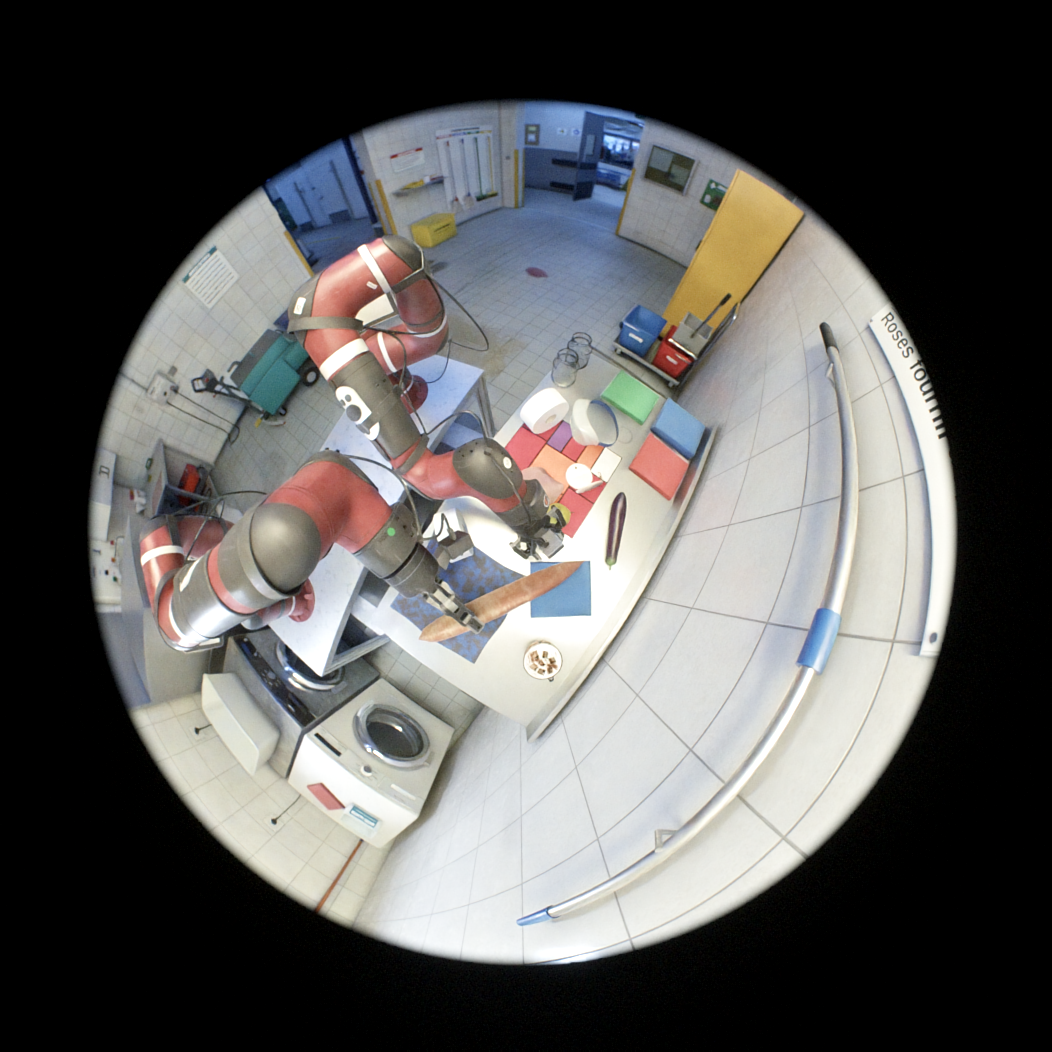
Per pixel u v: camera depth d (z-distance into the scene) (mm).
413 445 447
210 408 1386
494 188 1935
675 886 73
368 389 350
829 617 141
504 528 781
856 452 163
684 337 1365
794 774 91
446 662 728
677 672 383
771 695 189
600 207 2506
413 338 564
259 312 1263
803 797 62
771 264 619
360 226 2479
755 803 103
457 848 410
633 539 781
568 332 1911
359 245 2288
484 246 2145
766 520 367
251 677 729
